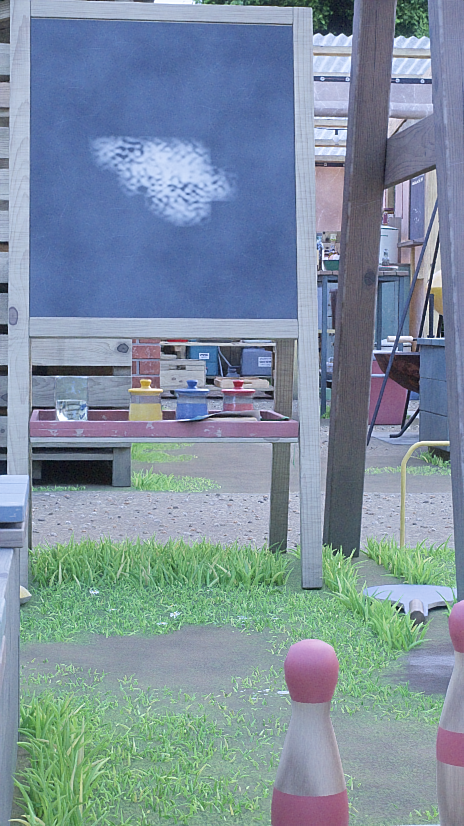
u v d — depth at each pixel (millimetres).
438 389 5675
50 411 3299
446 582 3052
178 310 2991
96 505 4276
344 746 1863
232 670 2265
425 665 2309
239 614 2652
